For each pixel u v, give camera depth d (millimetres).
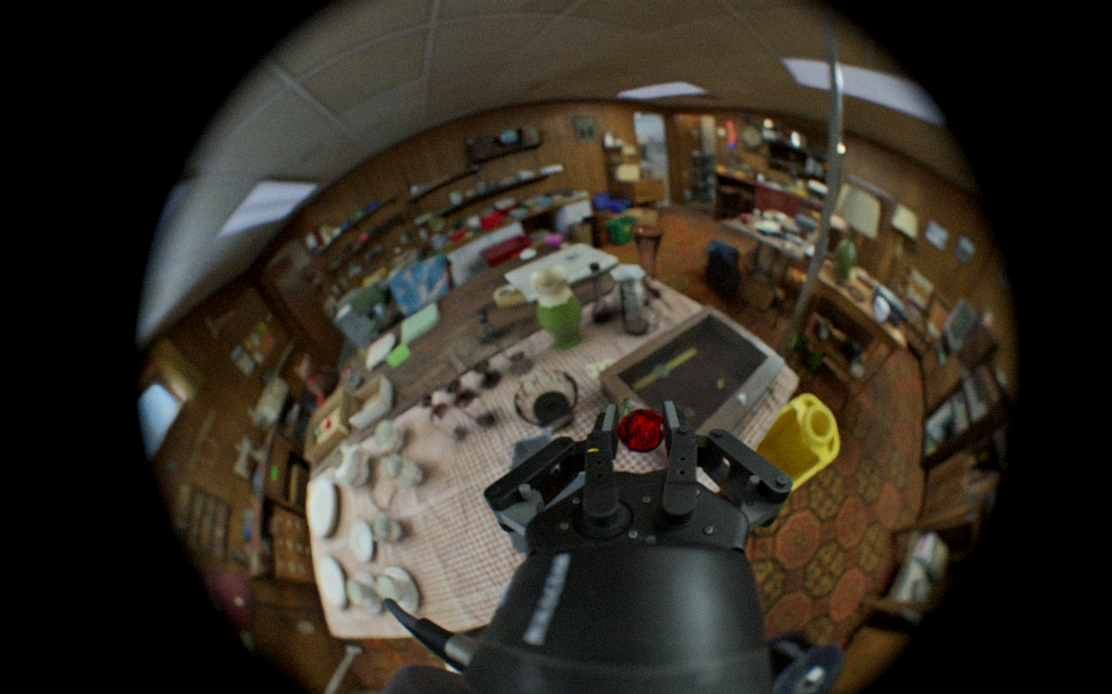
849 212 516
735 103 1415
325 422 669
